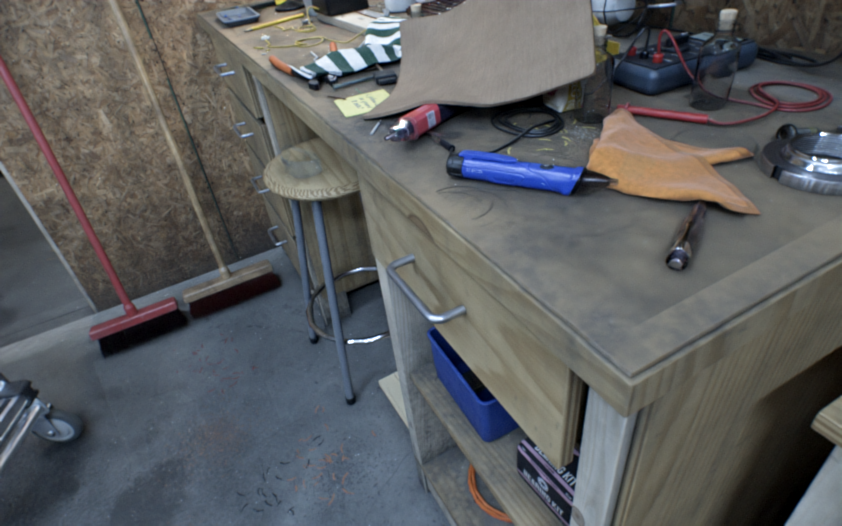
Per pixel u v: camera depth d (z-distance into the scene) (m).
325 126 0.690
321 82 0.826
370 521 1.155
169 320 1.733
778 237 0.385
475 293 0.482
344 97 0.753
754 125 0.539
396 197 0.541
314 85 0.787
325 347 1.615
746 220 0.406
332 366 1.547
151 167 1.726
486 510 1.016
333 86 0.780
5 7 1.365
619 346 0.316
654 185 0.443
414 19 0.737
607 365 0.313
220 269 1.758
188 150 1.757
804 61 0.673
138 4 1.493
